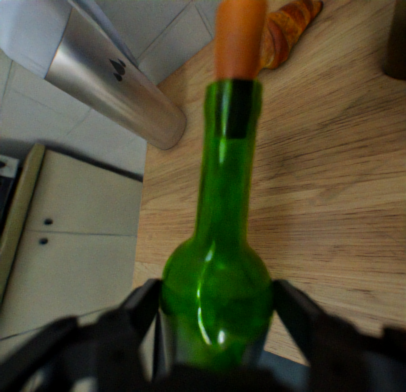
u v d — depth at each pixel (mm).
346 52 216
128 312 79
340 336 57
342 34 223
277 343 191
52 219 753
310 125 222
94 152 913
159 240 348
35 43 192
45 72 219
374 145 179
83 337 66
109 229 953
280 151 238
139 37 400
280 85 261
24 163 813
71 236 801
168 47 419
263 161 250
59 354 61
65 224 789
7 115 652
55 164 792
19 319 629
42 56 203
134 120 306
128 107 283
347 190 184
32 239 690
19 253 655
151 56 440
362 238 169
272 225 223
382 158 173
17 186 771
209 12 355
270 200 231
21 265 654
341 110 205
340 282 172
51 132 751
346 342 54
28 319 648
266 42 244
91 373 64
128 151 899
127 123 311
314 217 197
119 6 348
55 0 191
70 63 216
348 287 167
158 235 353
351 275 168
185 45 415
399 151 167
